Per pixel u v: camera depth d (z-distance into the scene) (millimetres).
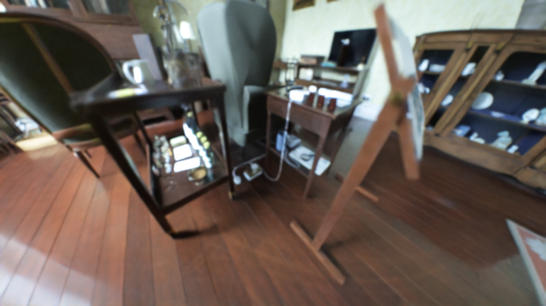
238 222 833
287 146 1197
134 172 467
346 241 756
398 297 569
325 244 743
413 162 311
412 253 705
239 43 807
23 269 601
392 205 949
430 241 753
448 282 603
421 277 622
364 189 1019
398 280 616
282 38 3298
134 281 597
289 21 3011
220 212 882
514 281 589
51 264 625
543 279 581
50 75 693
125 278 603
